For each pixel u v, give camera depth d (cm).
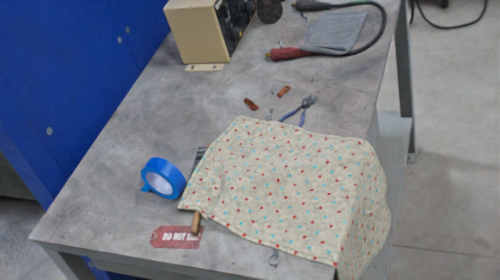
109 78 181.6
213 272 121.7
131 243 131.6
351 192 122.5
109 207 143.1
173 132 158.1
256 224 123.9
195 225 126.1
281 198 126.6
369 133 140.1
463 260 198.6
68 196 151.2
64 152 163.7
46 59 155.2
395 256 207.8
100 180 152.1
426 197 223.1
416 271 200.9
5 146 148.0
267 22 184.9
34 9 150.3
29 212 290.1
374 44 160.3
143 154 154.9
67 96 163.7
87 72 171.4
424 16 302.6
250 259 118.0
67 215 145.6
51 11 156.1
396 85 277.5
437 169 231.7
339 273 111.7
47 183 156.4
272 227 121.5
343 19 173.0
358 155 129.6
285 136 140.7
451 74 271.4
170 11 168.9
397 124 226.7
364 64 154.9
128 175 150.2
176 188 132.5
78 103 168.3
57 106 160.1
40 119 154.2
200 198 131.8
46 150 155.5
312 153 135.0
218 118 156.7
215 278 123.3
